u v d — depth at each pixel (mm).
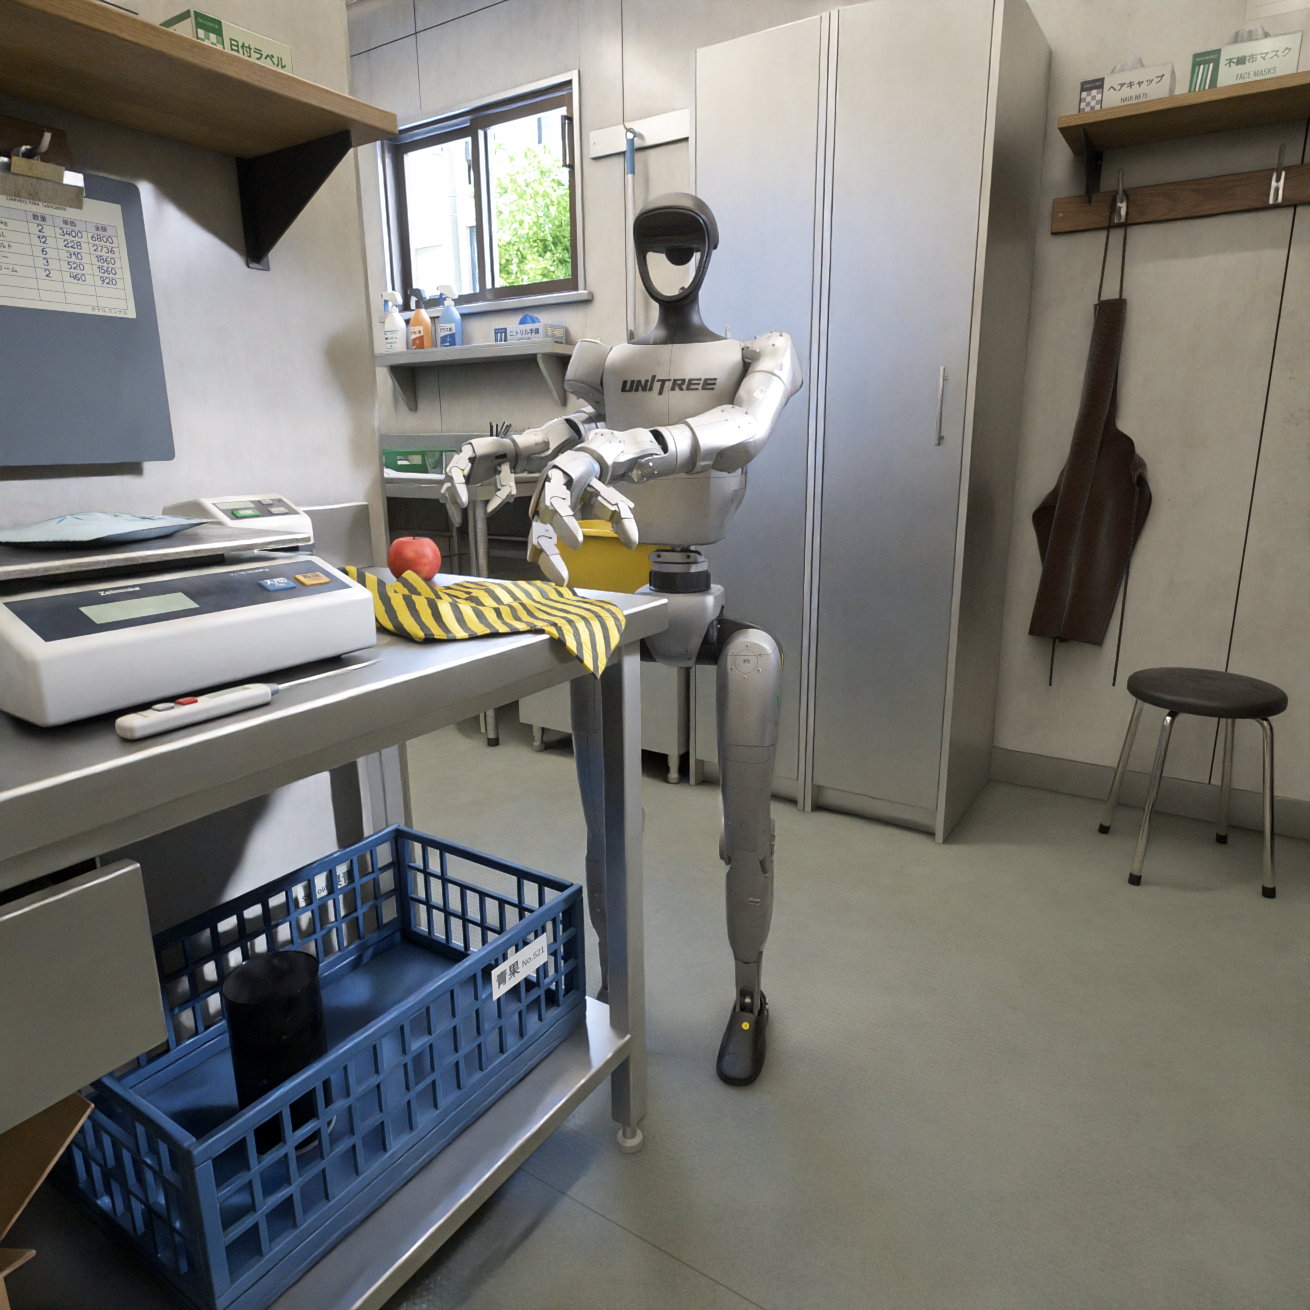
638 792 1138
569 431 1402
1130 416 2210
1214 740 2255
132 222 1021
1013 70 1871
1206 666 2231
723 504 1261
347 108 1011
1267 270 2004
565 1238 1120
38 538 702
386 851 1415
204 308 1140
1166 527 2216
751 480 2265
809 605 2248
